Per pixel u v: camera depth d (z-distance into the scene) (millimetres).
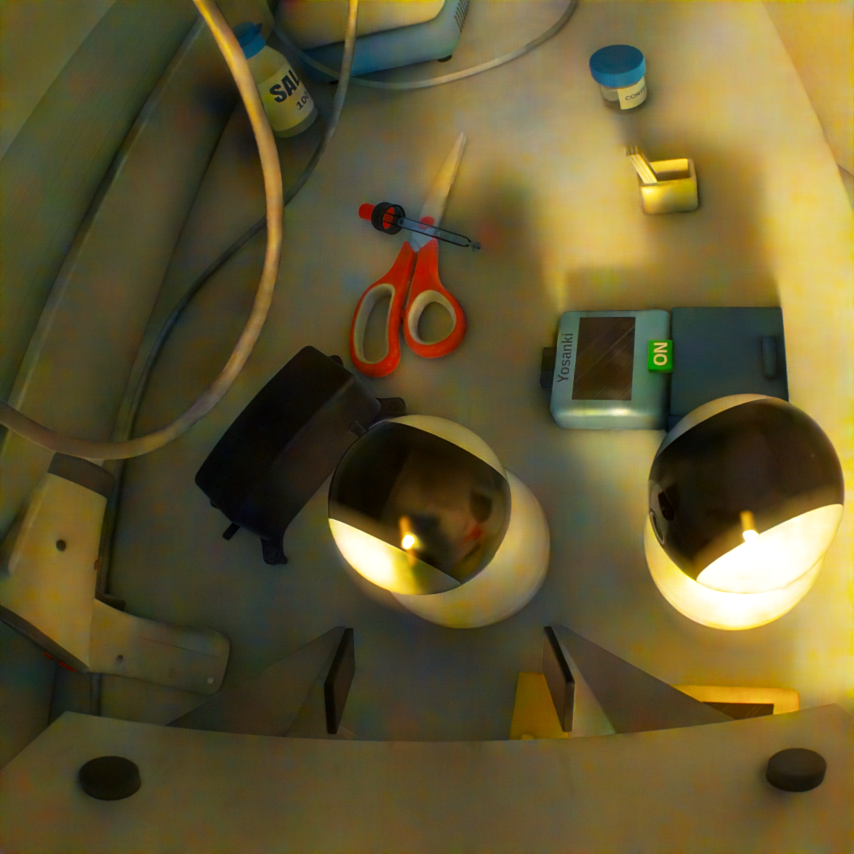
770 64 432
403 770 60
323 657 134
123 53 508
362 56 545
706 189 399
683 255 384
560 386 346
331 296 464
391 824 51
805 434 193
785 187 380
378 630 344
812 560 193
